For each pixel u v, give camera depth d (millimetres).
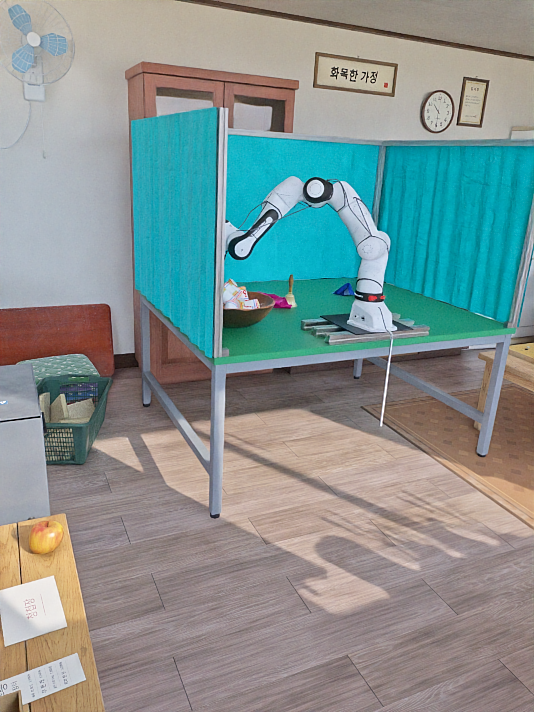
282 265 3467
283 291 3202
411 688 1616
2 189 3254
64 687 1057
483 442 2907
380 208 3606
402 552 2184
